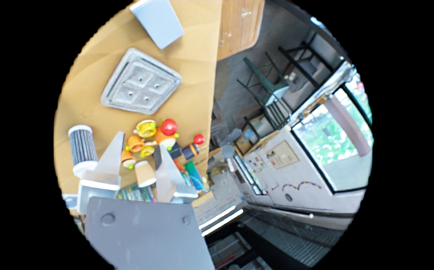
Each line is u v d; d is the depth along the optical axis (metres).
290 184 4.255
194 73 0.396
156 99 0.379
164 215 0.087
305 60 1.936
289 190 4.449
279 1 0.780
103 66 0.246
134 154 0.621
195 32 0.288
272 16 1.332
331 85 1.785
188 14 0.245
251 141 5.387
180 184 0.123
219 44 0.641
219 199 10.496
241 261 3.235
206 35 0.307
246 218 8.802
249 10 0.540
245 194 9.769
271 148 4.373
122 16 0.188
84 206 0.077
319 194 3.227
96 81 0.263
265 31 1.498
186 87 0.429
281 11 1.304
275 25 1.472
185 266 0.068
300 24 1.607
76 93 0.254
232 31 0.607
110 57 0.240
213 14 0.269
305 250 3.236
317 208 3.484
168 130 0.478
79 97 0.266
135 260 0.056
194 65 0.370
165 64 0.323
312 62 2.070
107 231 0.059
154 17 0.199
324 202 3.155
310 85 2.309
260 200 7.338
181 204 0.103
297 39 1.890
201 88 0.470
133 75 0.281
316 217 3.791
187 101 0.492
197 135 0.755
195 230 0.092
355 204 2.261
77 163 0.286
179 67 0.352
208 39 0.319
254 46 1.646
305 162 3.268
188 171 1.201
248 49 1.647
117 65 0.257
